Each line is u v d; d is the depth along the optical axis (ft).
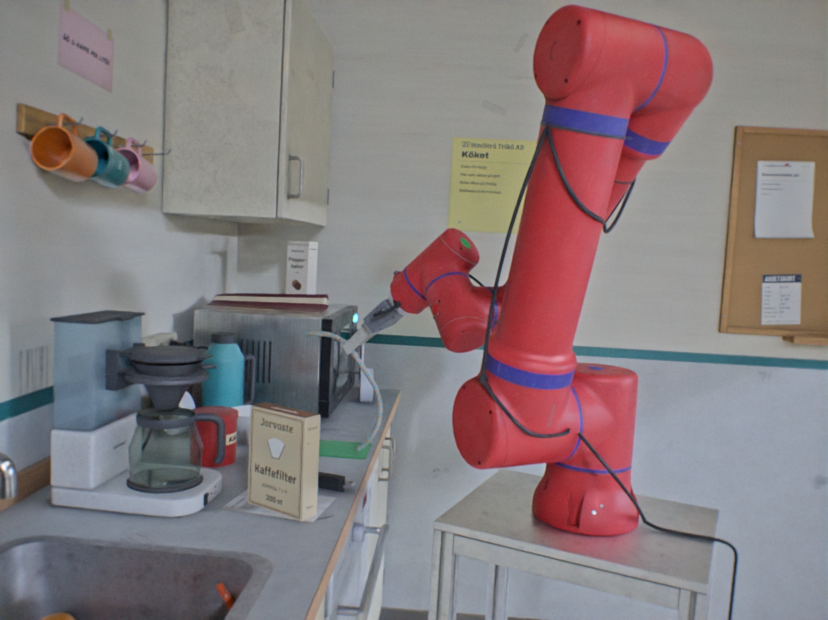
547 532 4.001
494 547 3.941
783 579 7.907
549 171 3.408
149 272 5.738
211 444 4.809
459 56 7.696
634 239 7.727
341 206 7.904
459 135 7.761
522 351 3.662
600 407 3.972
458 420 4.012
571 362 3.731
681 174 7.641
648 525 4.120
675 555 3.762
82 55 4.521
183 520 3.885
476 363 7.941
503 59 7.668
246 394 6.231
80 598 3.489
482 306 4.547
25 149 3.990
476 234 7.833
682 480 7.894
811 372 7.712
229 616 2.897
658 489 7.919
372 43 7.744
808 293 7.616
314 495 4.026
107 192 4.969
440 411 8.009
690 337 7.769
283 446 4.004
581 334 7.843
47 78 4.158
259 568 3.346
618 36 3.160
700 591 3.447
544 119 3.435
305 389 6.193
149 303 5.771
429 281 4.671
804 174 7.519
